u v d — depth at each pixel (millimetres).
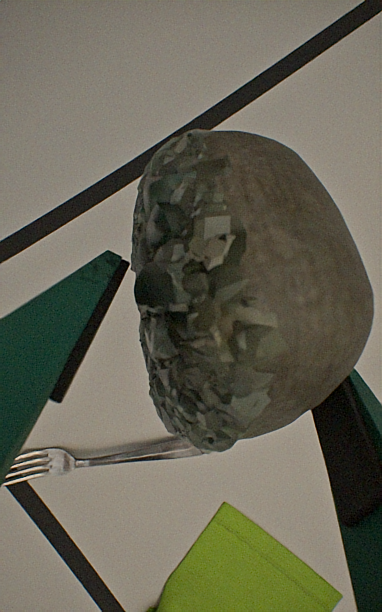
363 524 69
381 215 414
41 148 353
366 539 67
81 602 391
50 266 362
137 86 363
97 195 364
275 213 63
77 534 385
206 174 68
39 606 385
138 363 383
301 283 57
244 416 61
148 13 360
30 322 54
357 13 392
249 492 413
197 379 61
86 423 379
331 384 67
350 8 391
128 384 383
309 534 428
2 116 347
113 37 357
